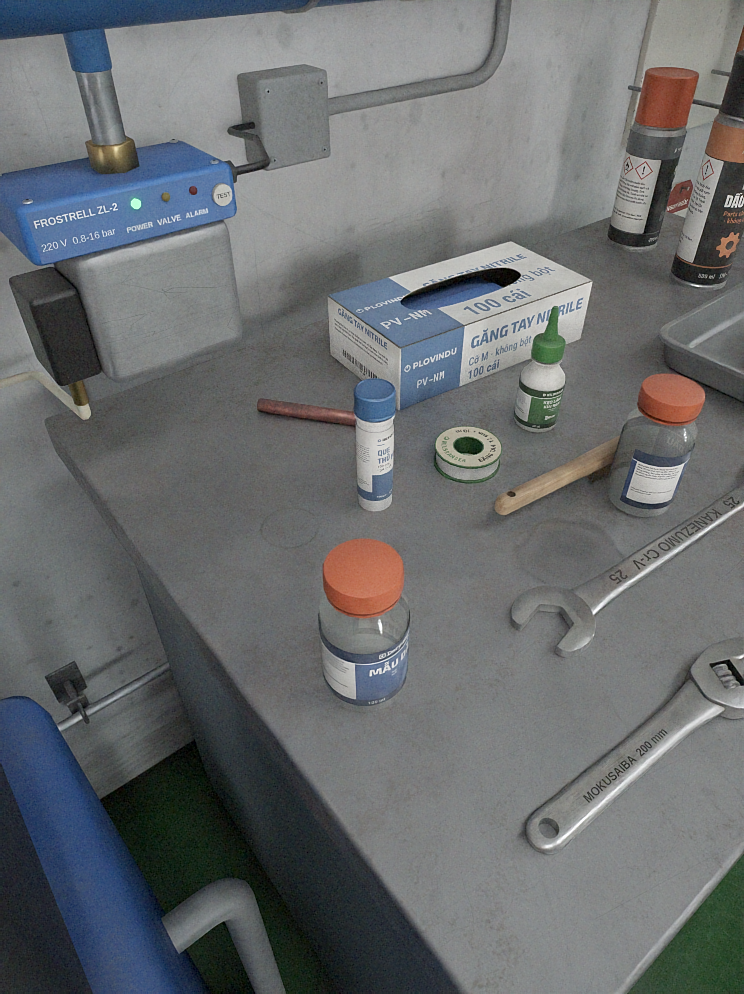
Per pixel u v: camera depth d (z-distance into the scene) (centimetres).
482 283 74.0
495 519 53.5
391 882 34.2
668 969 94.5
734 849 35.4
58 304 44.8
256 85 64.0
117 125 42.8
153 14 39.3
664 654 44.2
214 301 50.4
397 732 40.2
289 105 66.7
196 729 93.1
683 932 97.8
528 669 43.4
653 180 85.7
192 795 112.2
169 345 50.0
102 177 43.4
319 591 48.1
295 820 62.5
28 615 84.0
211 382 67.9
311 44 69.1
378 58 74.3
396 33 74.1
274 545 51.4
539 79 90.0
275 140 67.7
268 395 66.2
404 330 62.2
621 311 79.1
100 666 96.1
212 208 46.4
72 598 86.8
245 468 58.1
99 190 41.8
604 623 46.1
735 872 103.7
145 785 113.5
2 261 62.0
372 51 73.5
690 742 39.8
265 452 59.7
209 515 53.8
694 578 49.0
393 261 90.7
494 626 45.9
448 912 33.2
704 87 110.8
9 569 79.0
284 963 94.9
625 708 41.4
